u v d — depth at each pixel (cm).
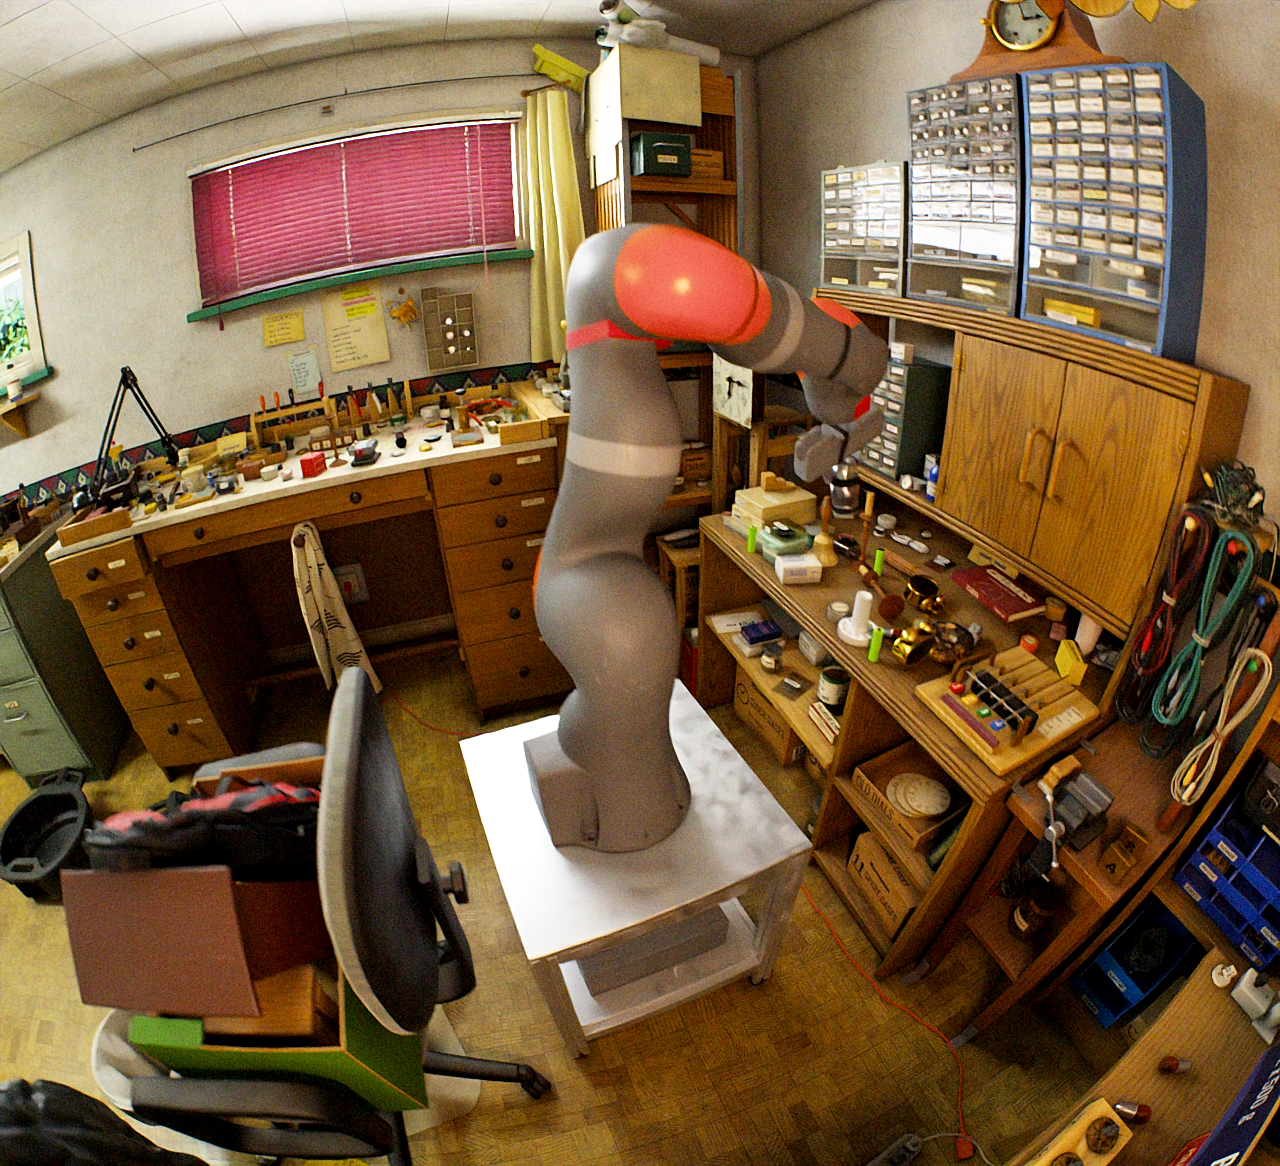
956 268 113.8
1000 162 79.2
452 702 201.6
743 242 165.3
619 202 151.8
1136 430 69.3
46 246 111.6
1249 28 29.3
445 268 177.4
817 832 133.2
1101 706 83.9
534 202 171.6
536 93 156.0
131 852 35.1
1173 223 52.3
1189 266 57.3
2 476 137.2
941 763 85.1
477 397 199.9
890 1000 103.4
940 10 90.4
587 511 69.0
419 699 202.9
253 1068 39.8
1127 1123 27.5
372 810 48.1
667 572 207.6
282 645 215.5
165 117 111.5
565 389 163.1
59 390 137.7
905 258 111.9
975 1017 95.2
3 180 88.8
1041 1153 28.1
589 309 62.1
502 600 170.7
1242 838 56.6
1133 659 70.5
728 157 157.1
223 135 124.9
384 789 54.9
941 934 100.3
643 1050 99.6
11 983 75.0
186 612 146.0
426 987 53.6
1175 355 64.3
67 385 138.6
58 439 144.7
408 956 50.2
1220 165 50.8
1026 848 100.7
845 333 76.0
